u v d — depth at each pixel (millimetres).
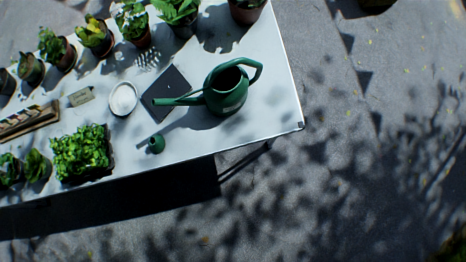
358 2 1992
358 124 1811
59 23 1909
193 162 1742
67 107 1070
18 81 1088
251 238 1668
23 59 1009
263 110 1085
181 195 1704
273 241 1668
